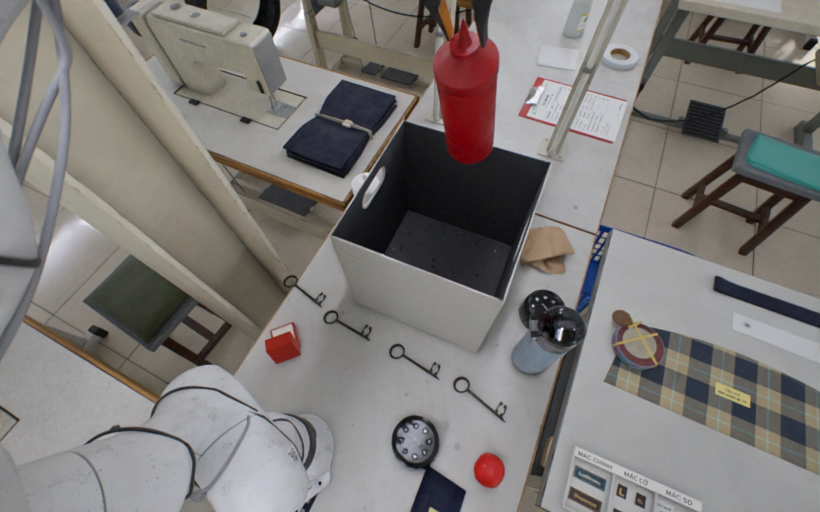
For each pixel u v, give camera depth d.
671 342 0.832
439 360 0.880
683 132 2.136
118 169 0.679
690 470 0.715
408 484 0.761
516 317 0.925
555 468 0.724
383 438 0.804
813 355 0.809
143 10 1.171
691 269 0.917
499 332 0.908
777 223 1.621
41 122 0.200
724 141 2.178
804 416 0.752
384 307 0.885
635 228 1.912
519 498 0.744
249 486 0.434
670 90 2.403
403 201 1.013
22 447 0.818
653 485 0.693
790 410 0.758
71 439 0.823
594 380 0.799
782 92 2.361
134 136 0.683
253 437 0.469
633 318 0.862
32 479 0.286
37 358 0.913
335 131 1.203
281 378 0.872
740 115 2.275
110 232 0.741
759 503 0.686
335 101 1.268
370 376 0.867
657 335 0.817
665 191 2.018
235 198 0.814
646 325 0.830
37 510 0.272
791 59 2.513
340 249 0.696
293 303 0.962
